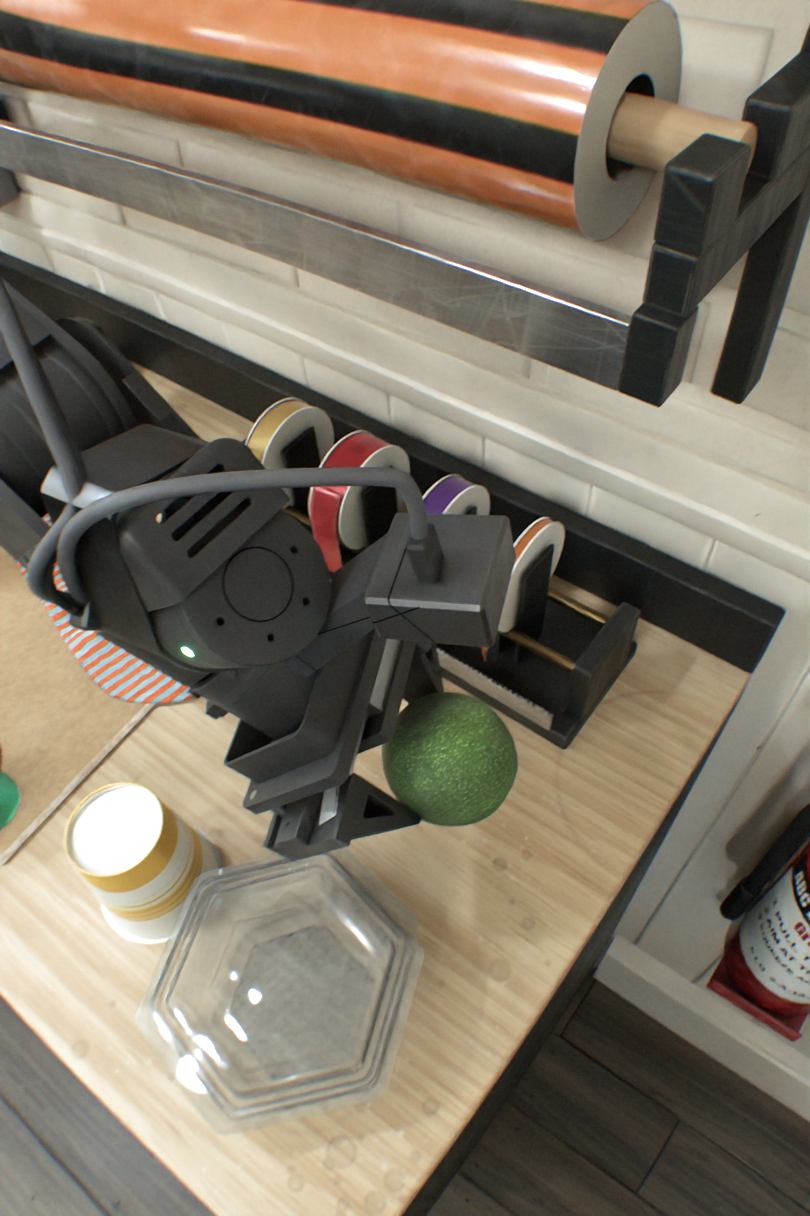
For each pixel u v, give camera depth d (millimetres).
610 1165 1167
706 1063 1240
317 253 369
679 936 1046
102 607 297
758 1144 1164
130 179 415
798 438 464
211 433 785
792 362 430
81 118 662
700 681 589
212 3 337
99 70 394
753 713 650
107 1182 1194
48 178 462
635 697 585
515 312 322
